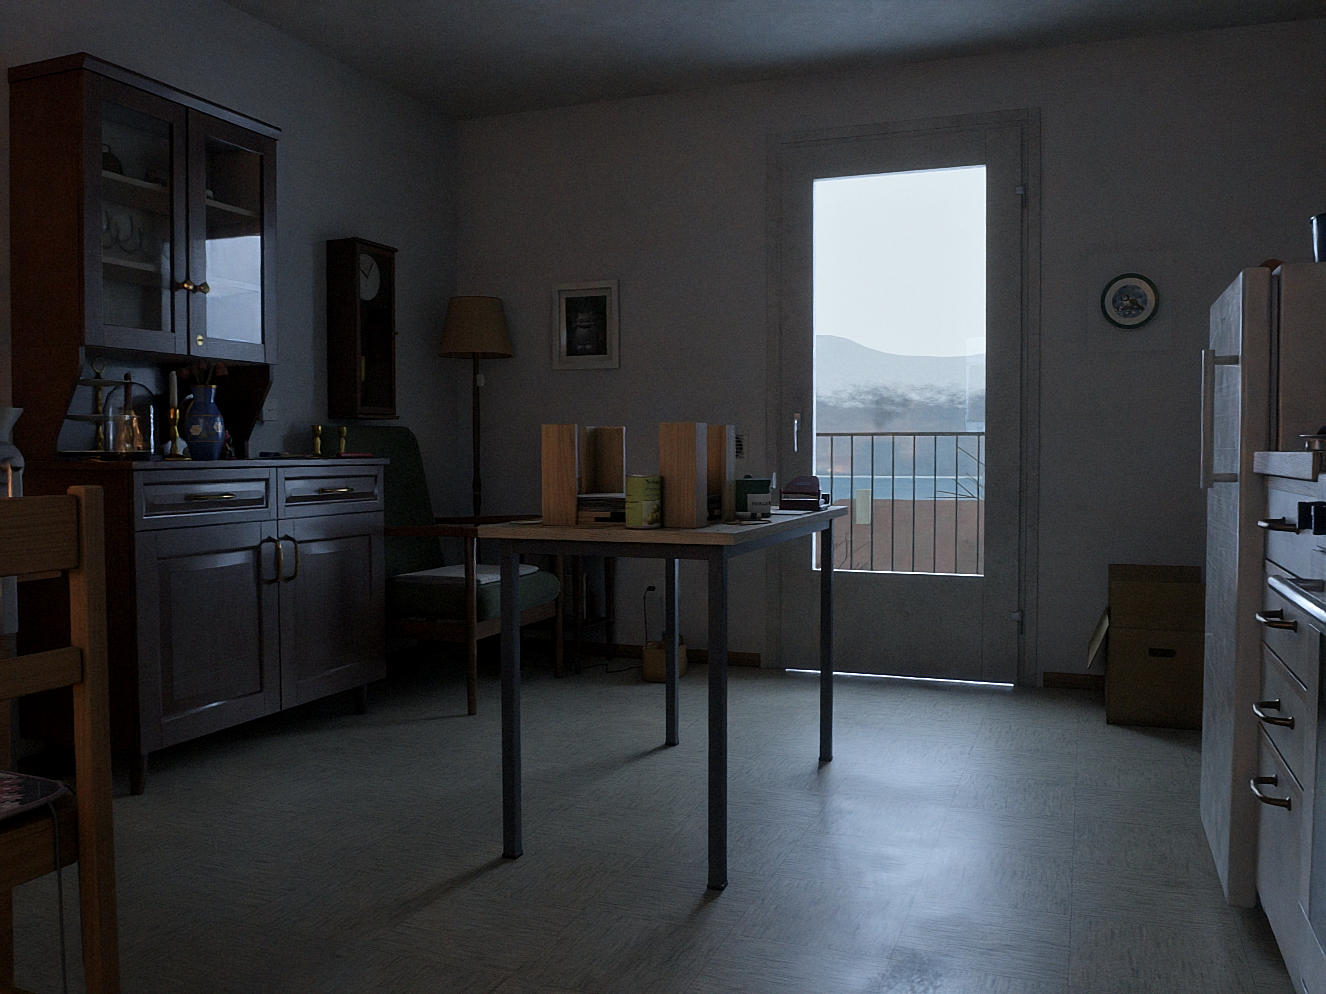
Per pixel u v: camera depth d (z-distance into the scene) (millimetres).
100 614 1320
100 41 3143
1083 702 3869
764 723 3602
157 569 2813
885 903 2152
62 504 1276
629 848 2463
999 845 2465
